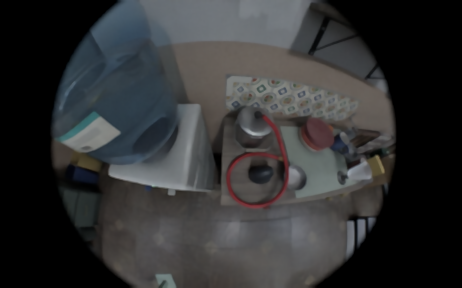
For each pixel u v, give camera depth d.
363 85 0.303
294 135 0.513
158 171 0.281
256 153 0.452
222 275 0.690
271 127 0.364
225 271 0.713
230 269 0.724
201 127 0.442
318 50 0.257
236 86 0.434
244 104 0.526
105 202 0.947
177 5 0.184
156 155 0.292
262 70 0.368
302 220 0.926
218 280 0.661
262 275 0.673
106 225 0.812
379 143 0.564
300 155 0.461
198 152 0.405
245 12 0.205
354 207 0.895
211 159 0.870
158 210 0.985
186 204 1.033
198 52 0.319
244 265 0.742
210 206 1.032
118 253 0.675
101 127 0.102
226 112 0.601
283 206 1.016
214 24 0.240
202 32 0.260
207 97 0.507
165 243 0.826
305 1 0.142
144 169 0.282
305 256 0.723
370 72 0.233
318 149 0.434
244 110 0.394
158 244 0.813
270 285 0.602
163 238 0.850
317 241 0.786
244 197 0.384
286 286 0.568
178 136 0.335
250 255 0.792
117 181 1.095
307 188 0.389
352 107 0.432
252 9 0.196
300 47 0.267
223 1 0.182
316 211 0.956
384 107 0.350
